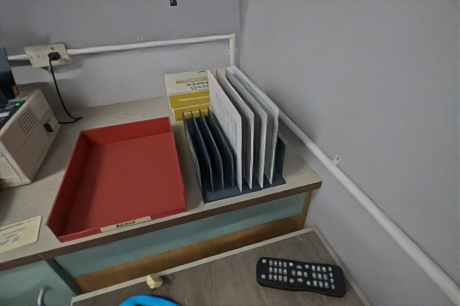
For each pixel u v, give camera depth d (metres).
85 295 0.566
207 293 0.560
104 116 0.932
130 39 0.907
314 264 0.578
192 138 0.784
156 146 0.758
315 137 0.620
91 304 0.549
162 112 0.943
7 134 0.584
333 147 0.557
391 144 0.405
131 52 0.933
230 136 0.580
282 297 0.548
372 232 0.489
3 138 0.568
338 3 0.456
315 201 0.683
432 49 0.317
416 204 0.383
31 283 0.542
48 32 0.826
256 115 0.530
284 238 0.668
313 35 0.546
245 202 0.578
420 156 0.361
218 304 0.541
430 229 0.368
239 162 0.545
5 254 0.483
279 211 0.693
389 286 0.474
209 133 0.628
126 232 0.521
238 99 0.543
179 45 0.968
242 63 1.049
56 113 0.964
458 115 0.303
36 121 0.722
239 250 0.644
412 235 0.401
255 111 0.532
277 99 0.788
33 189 0.626
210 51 1.015
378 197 0.456
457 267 0.341
